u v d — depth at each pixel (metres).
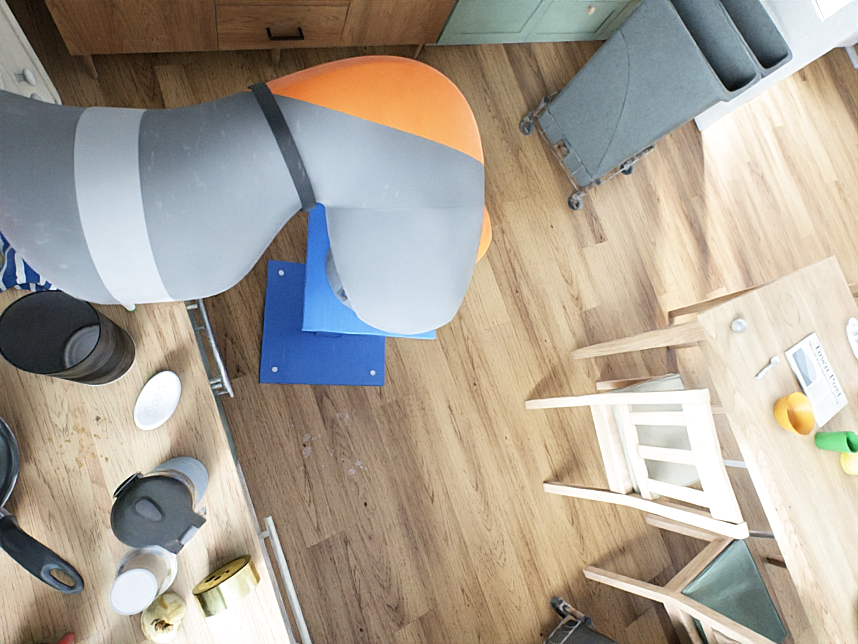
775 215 3.025
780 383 1.542
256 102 0.300
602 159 2.071
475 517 1.834
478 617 1.755
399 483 1.750
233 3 1.495
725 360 1.466
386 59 0.326
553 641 1.695
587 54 2.665
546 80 2.495
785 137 3.268
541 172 2.344
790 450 1.491
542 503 1.957
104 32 1.438
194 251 0.296
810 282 1.726
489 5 2.031
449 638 1.700
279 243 1.771
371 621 1.614
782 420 1.452
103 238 0.271
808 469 1.505
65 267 0.275
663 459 1.417
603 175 2.297
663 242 2.572
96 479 0.679
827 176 3.370
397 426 1.793
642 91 1.773
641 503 1.529
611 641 1.564
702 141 2.899
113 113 0.286
